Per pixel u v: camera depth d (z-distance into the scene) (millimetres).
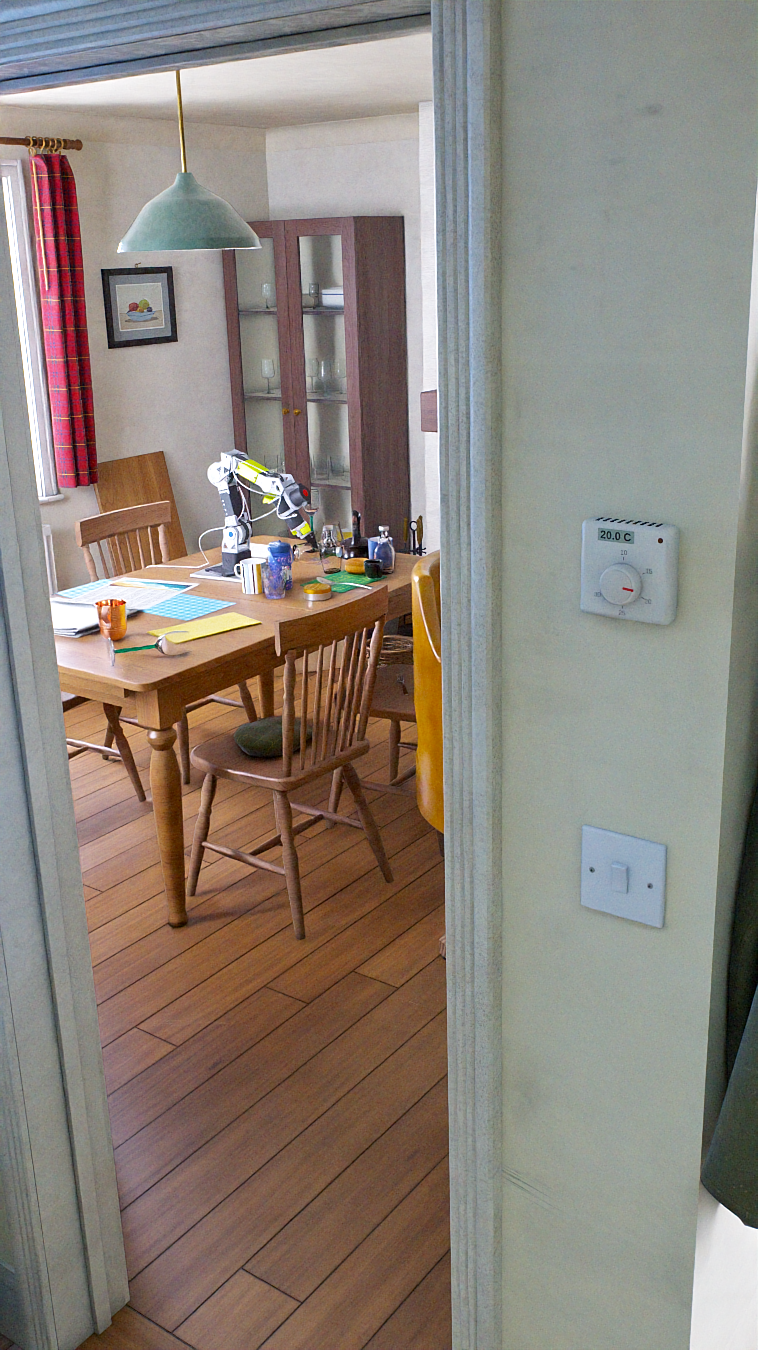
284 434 6168
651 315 1045
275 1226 2431
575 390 1104
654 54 988
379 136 5864
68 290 5235
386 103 5245
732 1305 1428
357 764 4607
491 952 1309
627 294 1053
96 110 5164
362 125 5866
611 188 1037
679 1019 1215
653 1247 1310
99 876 3832
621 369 1074
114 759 4725
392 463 6136
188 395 6108
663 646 1120
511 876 1290
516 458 1157
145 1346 2172
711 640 1091
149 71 1401
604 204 1044
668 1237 1295
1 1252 2164
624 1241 1331
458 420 1168
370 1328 2194
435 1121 2710
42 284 5216
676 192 1006
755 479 1067
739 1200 1165
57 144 5148
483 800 1258
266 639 3533
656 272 1033
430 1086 2823
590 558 1115
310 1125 2712
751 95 954
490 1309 1452
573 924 1260
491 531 1174
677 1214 1280
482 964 1317
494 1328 1463
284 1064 2916
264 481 4073
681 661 1113
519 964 1315
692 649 1104
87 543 4495
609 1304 1368
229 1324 2212
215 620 3707
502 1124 1390
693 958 1188
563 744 1210
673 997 1213
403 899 3640
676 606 1097
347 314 5760
